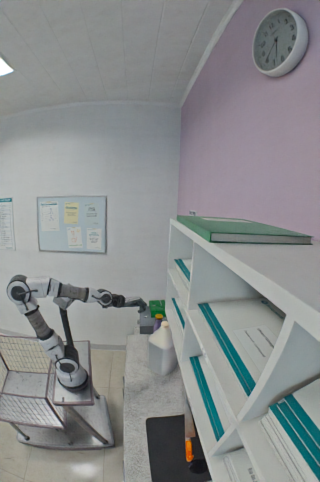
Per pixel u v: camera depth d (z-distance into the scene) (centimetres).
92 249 183.2
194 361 39.1
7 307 185.2
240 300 38.4
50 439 71.6
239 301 38.0
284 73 32.3
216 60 74.1
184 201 157.4
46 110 149.6
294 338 11.0
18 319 189.8
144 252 190.9
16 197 164.0
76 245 180.5
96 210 176.3
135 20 55.6
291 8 16.2
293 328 10.7
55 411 63.8
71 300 94.8
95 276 190.1
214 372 21.9
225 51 62.2
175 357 94.5
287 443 7.6
